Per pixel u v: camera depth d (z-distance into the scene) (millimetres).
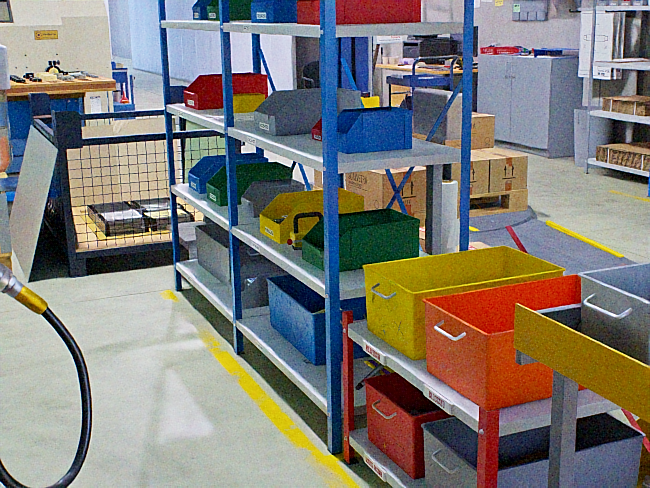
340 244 3047
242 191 4131
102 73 8239
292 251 3337
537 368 2242
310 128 3414
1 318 4374
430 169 3297
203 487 2802
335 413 2961
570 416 2014
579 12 8416
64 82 6051
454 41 10015
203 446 3064
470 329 2222
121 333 4143
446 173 3958
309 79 9587
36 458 3002
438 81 7239
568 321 1978
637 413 1622
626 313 1668
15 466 2952
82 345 4004
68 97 6131
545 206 6543
